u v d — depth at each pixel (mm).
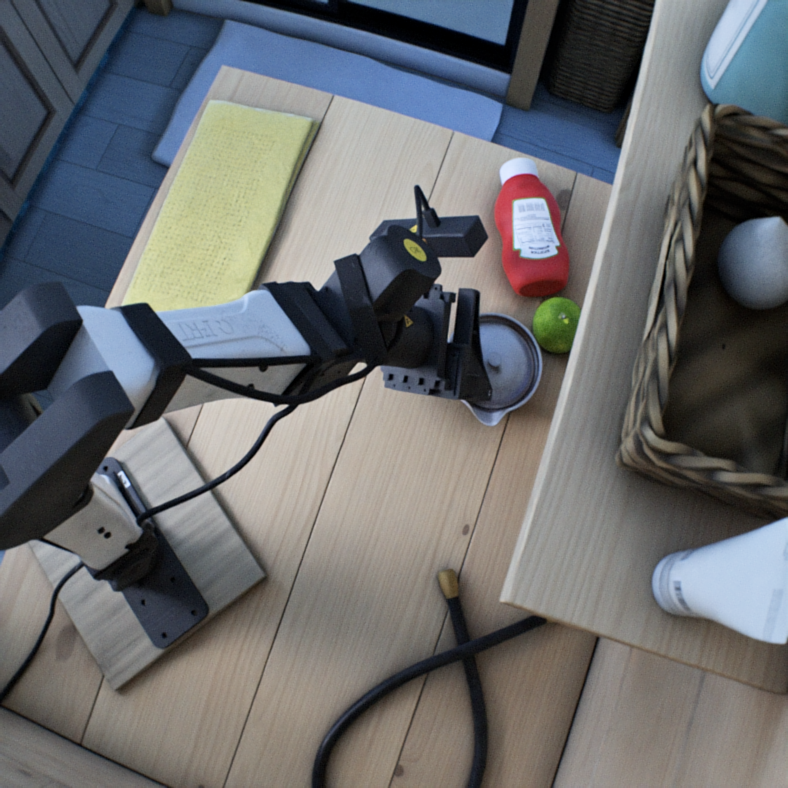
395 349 646
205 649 741
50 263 1828
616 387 398
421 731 721
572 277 840
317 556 765
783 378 393
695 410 389
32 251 1837
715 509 382
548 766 711
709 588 306
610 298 411
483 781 708
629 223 423
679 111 443
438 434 796
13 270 1825
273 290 538
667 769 470
